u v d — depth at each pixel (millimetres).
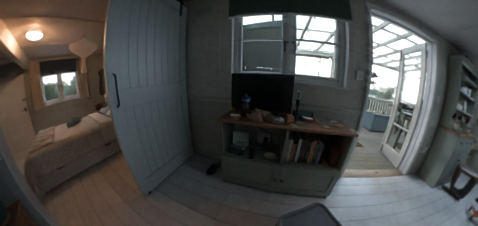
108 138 1242
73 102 1562
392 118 1234
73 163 717
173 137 1267
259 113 864
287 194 1020
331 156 840
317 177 852
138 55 745
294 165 912
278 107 983
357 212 649
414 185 539
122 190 848
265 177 1002
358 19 669
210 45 1200
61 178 508
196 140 1621
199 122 1515
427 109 520
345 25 777
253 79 997
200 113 1470
